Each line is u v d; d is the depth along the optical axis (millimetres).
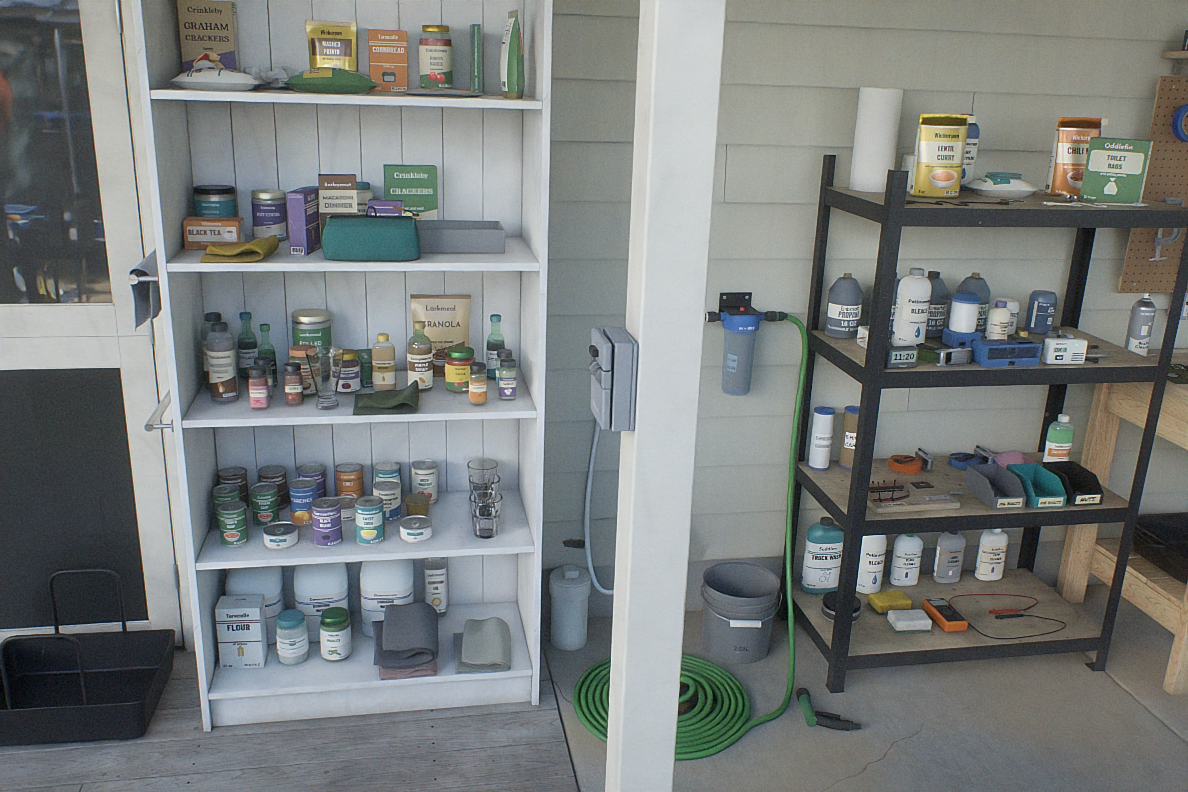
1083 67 3045
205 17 2463
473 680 2834
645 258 1324
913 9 2897
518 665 2854
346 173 2710
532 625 2817
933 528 2876
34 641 2891
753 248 3028
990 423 3372
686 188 1304
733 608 3048
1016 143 3077
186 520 2522
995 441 3392
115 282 2726
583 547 3234
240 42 2566
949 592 3343
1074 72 3044
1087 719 2905
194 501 2573
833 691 2985
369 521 2668
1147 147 2735
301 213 2444
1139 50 3065
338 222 2413
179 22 2456
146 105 2219
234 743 2669
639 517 1438
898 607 3191
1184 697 3026
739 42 2840
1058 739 2813
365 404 2538
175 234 2431
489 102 2349
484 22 2656
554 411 3072
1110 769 2697
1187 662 3005
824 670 3098
